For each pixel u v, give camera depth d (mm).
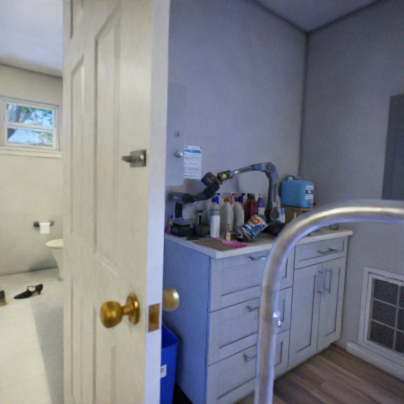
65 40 1151
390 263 1765
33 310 2421
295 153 2251
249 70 1875
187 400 1495
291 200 2053
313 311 1744
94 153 824
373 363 1847
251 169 1577
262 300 475
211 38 1670
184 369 1415
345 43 1969
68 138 1133
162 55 512
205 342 1262
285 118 2140
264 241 1439
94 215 838
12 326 2156
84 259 941
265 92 1985
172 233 1519
